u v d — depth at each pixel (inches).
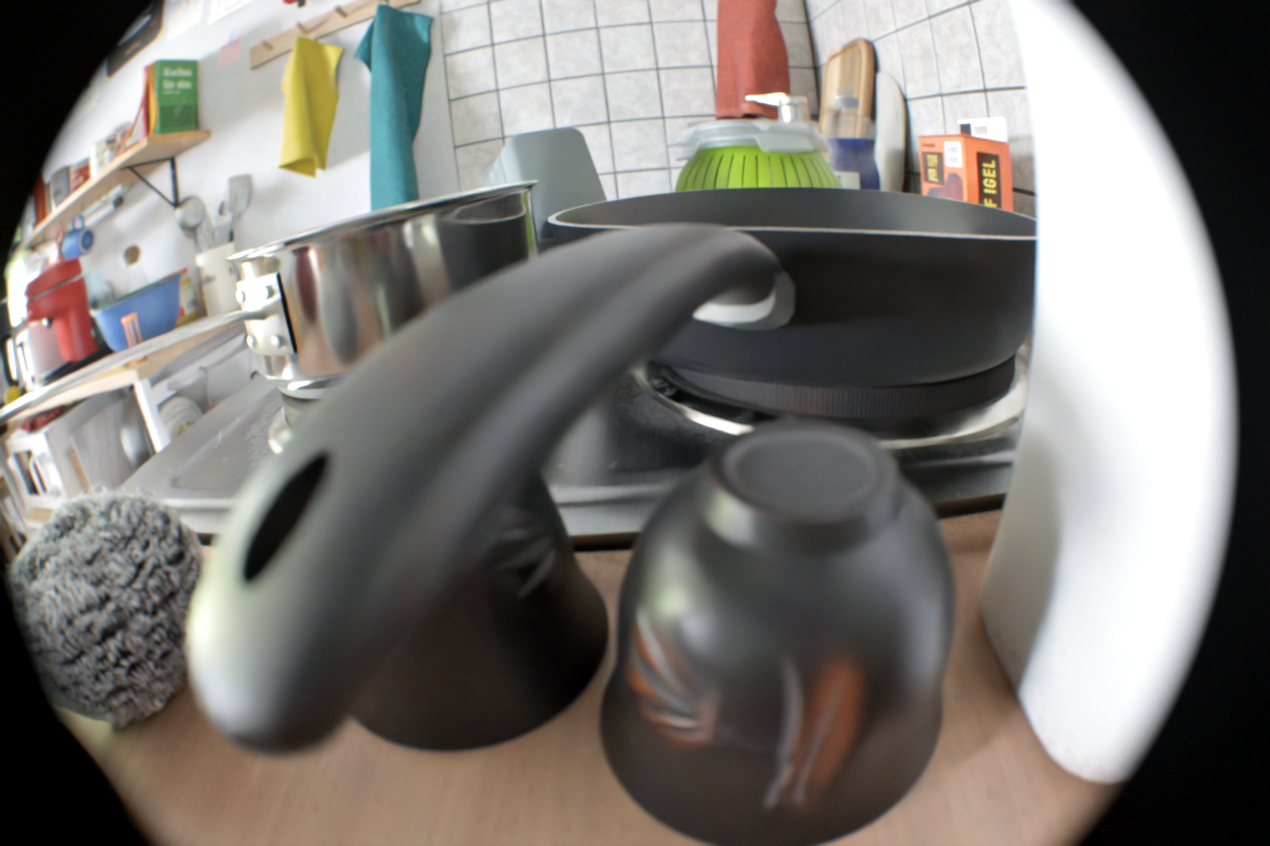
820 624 2.48
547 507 4.38
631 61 35.62
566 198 15.93
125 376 28.85
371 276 8.05
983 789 2.74
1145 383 1.97
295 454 2.01
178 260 43.20
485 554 3.74
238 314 7.68
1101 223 2.12
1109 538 2.34
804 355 6.66
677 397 8.95
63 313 32.37
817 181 17.33
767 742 2.58
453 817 3.28
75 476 40.18
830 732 2.49
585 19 34.18
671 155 38.71
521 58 35.77
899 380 6.66
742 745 2.64
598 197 16.13
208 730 3.76
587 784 3.55
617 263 3.00
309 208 41.23
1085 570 2.58
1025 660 3.20
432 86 36.79
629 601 3.26
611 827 3.19
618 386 10.03
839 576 2.56
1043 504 3.14
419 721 3.80
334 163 39.53
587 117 37.77
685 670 2.76
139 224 41.28
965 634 4.17
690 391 8.92
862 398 7.36
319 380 8.65
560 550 4.39
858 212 13.05
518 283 2.87
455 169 39.82
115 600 3.28
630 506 6.47
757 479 3.05
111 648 3.05
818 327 6.32
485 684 3.84
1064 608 2.78
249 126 37.62
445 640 3.63
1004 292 5.85
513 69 36.19
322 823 3.09
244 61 34.60
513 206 9.50
